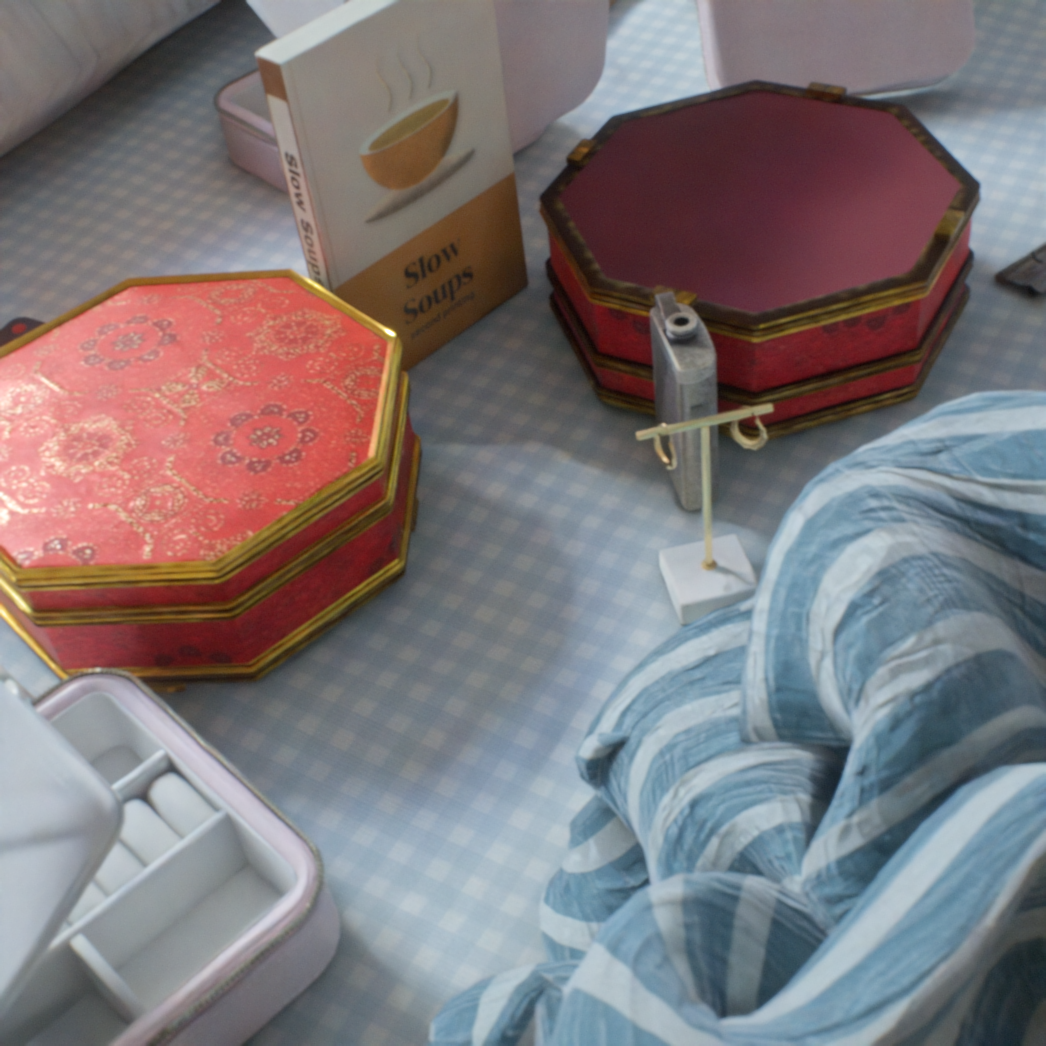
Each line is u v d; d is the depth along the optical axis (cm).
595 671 61.8
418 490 70.4
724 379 68.6
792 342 66.9
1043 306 75.6
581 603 64.8
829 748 50.0
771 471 69.3
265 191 90.5
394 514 65.2
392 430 65.6
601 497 69.1
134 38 94.5
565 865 52.7
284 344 66.8
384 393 64.1
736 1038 33.7
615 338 70.2
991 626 43.7
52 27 90.1
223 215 89.0
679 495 68.3
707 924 38.6
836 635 42.3
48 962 51.1
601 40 84.4
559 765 58.9
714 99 79.0
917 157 73.5
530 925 54.2
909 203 70.9
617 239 71.2
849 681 41.7
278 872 53.9
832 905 40.8
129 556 59.0
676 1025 33.8
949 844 36.8
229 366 66.0
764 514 67.5
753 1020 35.4
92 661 62.3
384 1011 52.2
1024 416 49.0
